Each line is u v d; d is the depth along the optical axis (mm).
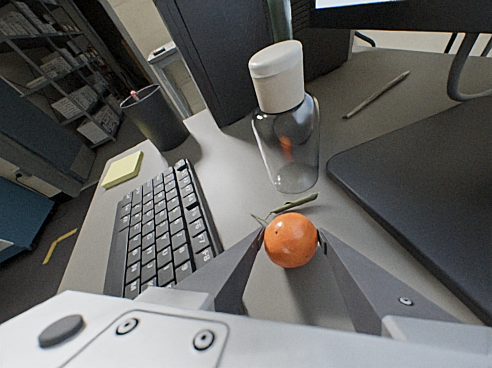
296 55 108
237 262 85
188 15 223
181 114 1864
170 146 352
